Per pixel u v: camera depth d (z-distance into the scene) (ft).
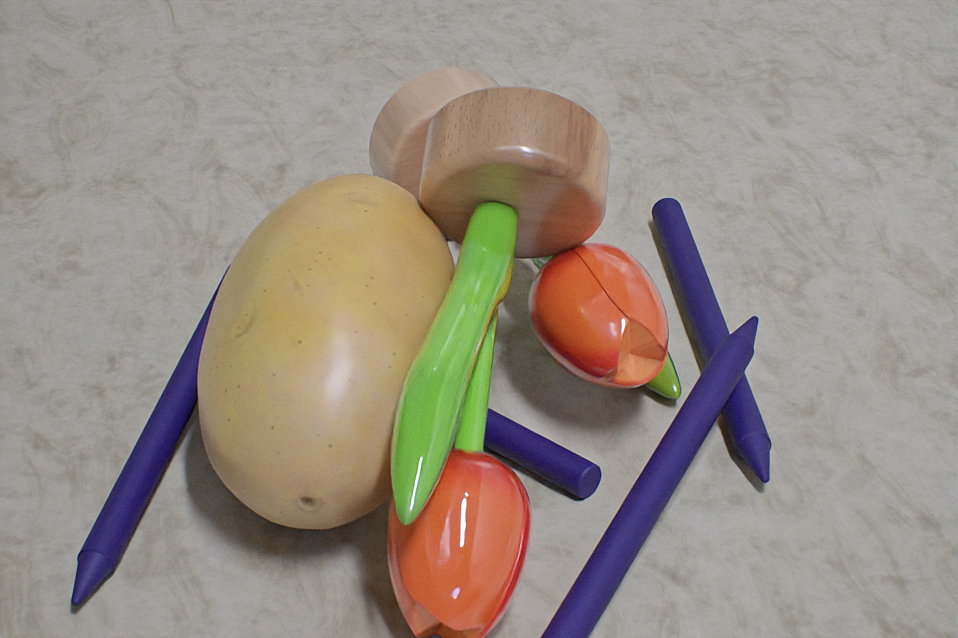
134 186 1.867
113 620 1.382
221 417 1.383
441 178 1.467
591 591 1.351
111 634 1.371
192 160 1.905
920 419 1.548
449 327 1.375
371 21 2.141
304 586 1.407
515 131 1.446
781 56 2.053
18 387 1.610
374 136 1.750
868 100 1.971
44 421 1.572
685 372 1.605
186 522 1.467
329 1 2.184
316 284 1.390
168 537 1.453
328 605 1.390
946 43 2.068
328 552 1.436
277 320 1.381
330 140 1.930
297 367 1.355
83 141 1.940
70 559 1.436
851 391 1.579
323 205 1.457
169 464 1.523
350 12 2.161
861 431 1.537
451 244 1.771
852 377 1.595
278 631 1.370
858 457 1.511
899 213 1.796
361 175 1.511
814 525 1.448
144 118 1.975
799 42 2.078
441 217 1.507
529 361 1.623
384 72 2.044
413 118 1.706
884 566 1.410
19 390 1.606
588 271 1.499
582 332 1.479
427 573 1.313
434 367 1.336
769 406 1.566
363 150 1.913
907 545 1.427
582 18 2.136
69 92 2.024
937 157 1.877
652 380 1.567
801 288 1.701
